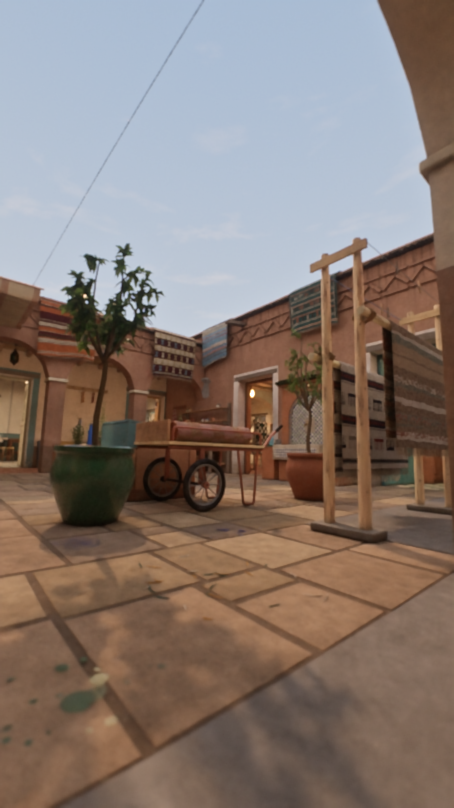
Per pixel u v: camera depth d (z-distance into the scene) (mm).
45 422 6378
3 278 4606
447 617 932
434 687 641
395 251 5162
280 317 7035
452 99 1413
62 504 1969
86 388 8788
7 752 478
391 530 2056
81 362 8443
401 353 2138
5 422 11640
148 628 847
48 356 6375
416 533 1983
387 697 613
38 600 992
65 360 6701
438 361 2563
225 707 590
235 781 446
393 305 5228
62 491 1938
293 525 2166
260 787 438
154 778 447
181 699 602
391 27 1392
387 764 474
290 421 6368
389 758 484
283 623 891
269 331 7239
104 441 3437
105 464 1982
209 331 8644
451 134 1456
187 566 1327
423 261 4934
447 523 2303
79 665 690
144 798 419
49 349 6390
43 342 6326
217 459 8125
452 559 1481
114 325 2241
